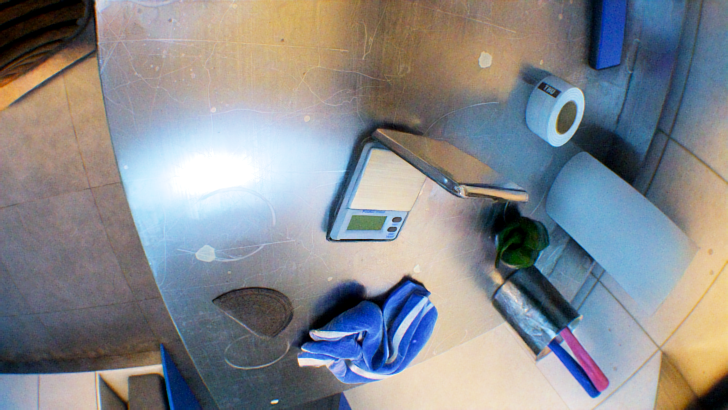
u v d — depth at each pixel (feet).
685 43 1.035
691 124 1.119
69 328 4.347
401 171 0.996
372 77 0.860
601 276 1.793
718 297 0.981
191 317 1.058
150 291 4.630
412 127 0.989
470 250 1.455
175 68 0.668
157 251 0.881
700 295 1.099
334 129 0.899
